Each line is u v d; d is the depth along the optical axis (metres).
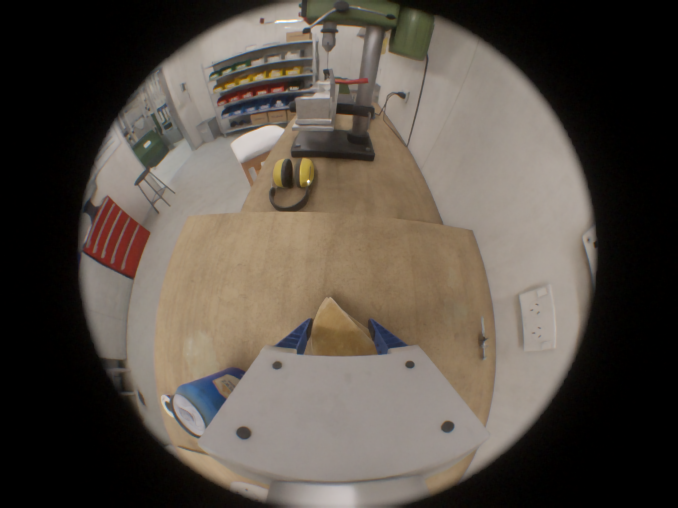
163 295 0.199
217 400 0.085
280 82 1.584
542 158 0.089
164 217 1.312
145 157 1.509
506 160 0.181
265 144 0.877
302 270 0.247
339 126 0.685
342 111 0.412
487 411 0.129
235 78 1.291
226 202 1.421
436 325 0.220
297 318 0.216
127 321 0.694
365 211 0.432
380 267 0.258
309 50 1.101
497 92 0.113
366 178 0.496
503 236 0.224
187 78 0.825
